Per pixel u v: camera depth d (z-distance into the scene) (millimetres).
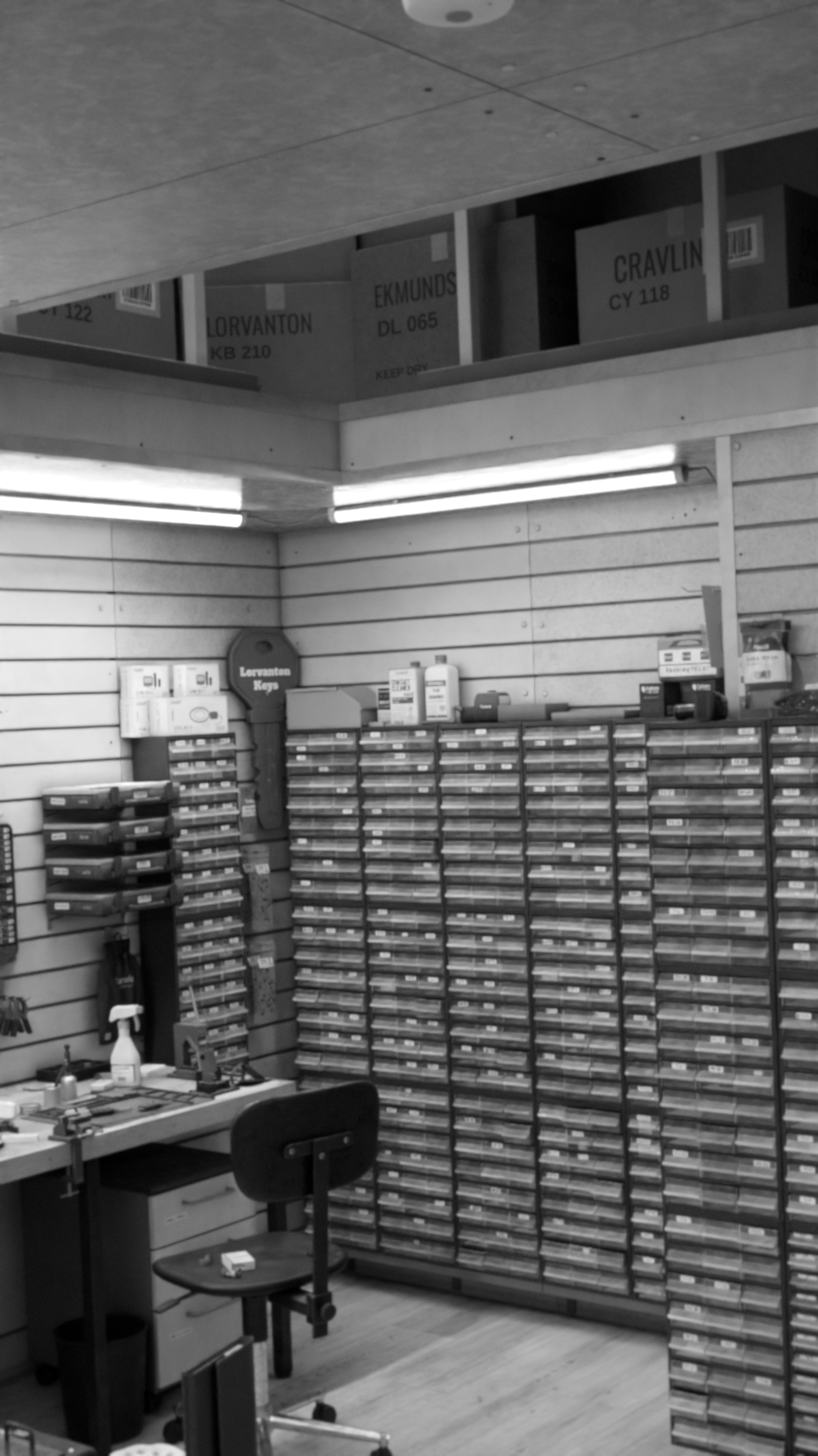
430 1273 6109
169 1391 5259
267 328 5235
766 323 4372
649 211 5514
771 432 4324
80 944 5665
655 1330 5605
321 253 5287
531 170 2141
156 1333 5032
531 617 5788
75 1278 5214
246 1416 2441
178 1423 4872
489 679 5903
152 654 5927
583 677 5682
